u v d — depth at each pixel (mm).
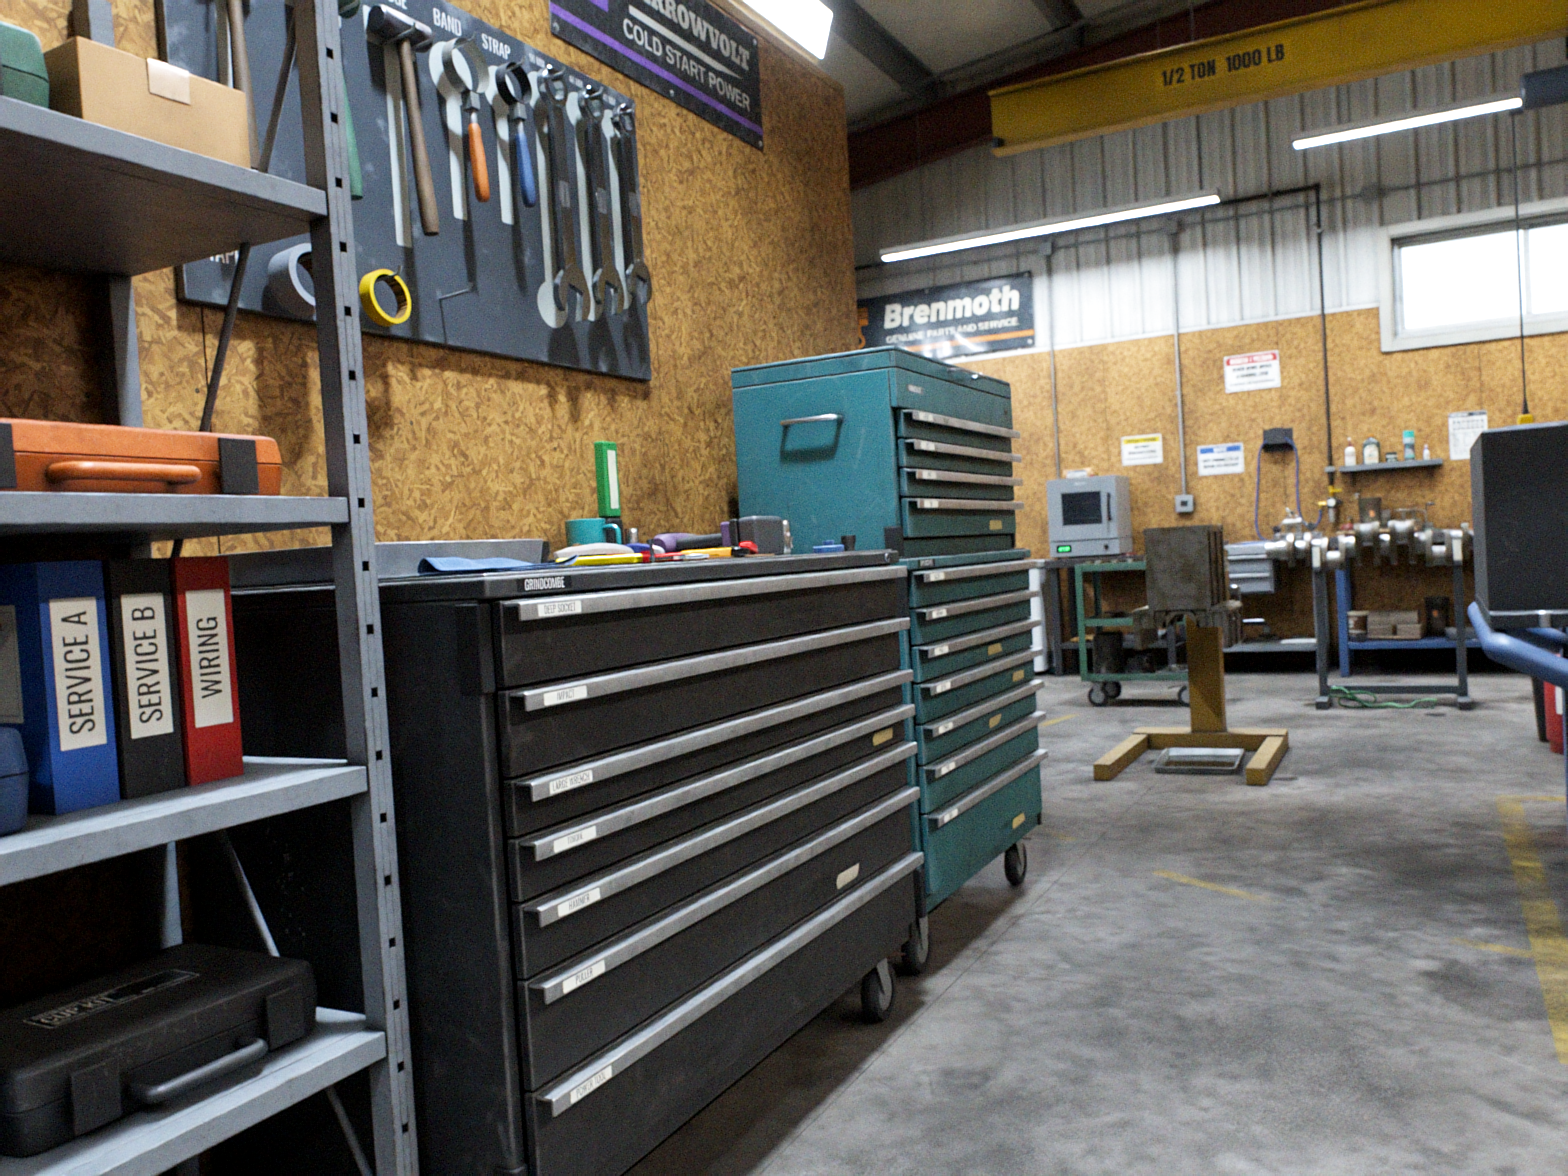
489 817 1482
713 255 3126
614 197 2715
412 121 2105
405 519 2146
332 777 1414
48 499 1135
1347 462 8360
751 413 2949
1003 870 3741
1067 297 9293
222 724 1429
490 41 2368
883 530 2806
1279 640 8534
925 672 2803
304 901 1639
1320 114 8425
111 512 1189
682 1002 1796
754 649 1984
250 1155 1718
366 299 2011
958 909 3365
